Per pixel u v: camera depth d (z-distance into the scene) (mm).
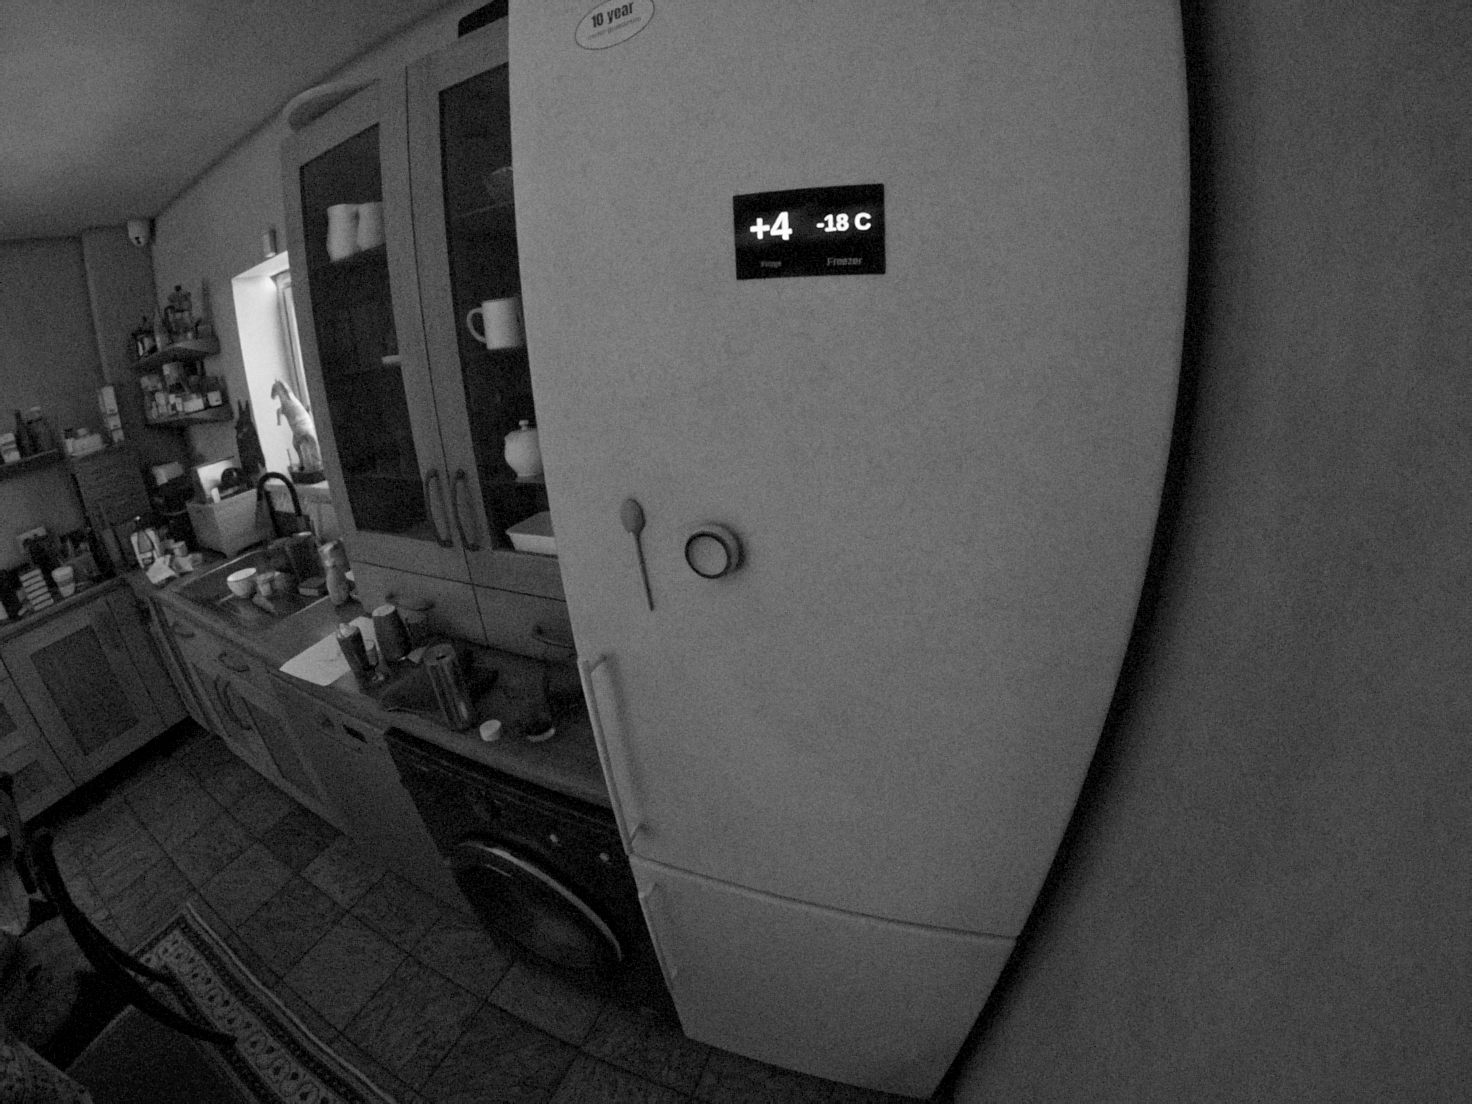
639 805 743
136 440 1925
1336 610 233
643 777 716
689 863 761
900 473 467
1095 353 382
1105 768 604
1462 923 105
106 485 1688
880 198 392
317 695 1127
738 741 634
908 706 544
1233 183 334
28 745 1212
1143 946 379
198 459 2169
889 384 444
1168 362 365
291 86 1164
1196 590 429
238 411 1857
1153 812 440
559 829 873
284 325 1874
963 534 467
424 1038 1029
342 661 1140
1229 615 364
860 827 626
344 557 1566
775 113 391
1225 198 352
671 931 866
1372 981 137
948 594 490
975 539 465
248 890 1333
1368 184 183
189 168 1417
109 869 1228
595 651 656
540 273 506
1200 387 436
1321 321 247
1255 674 313
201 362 1888
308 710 1170
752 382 480
